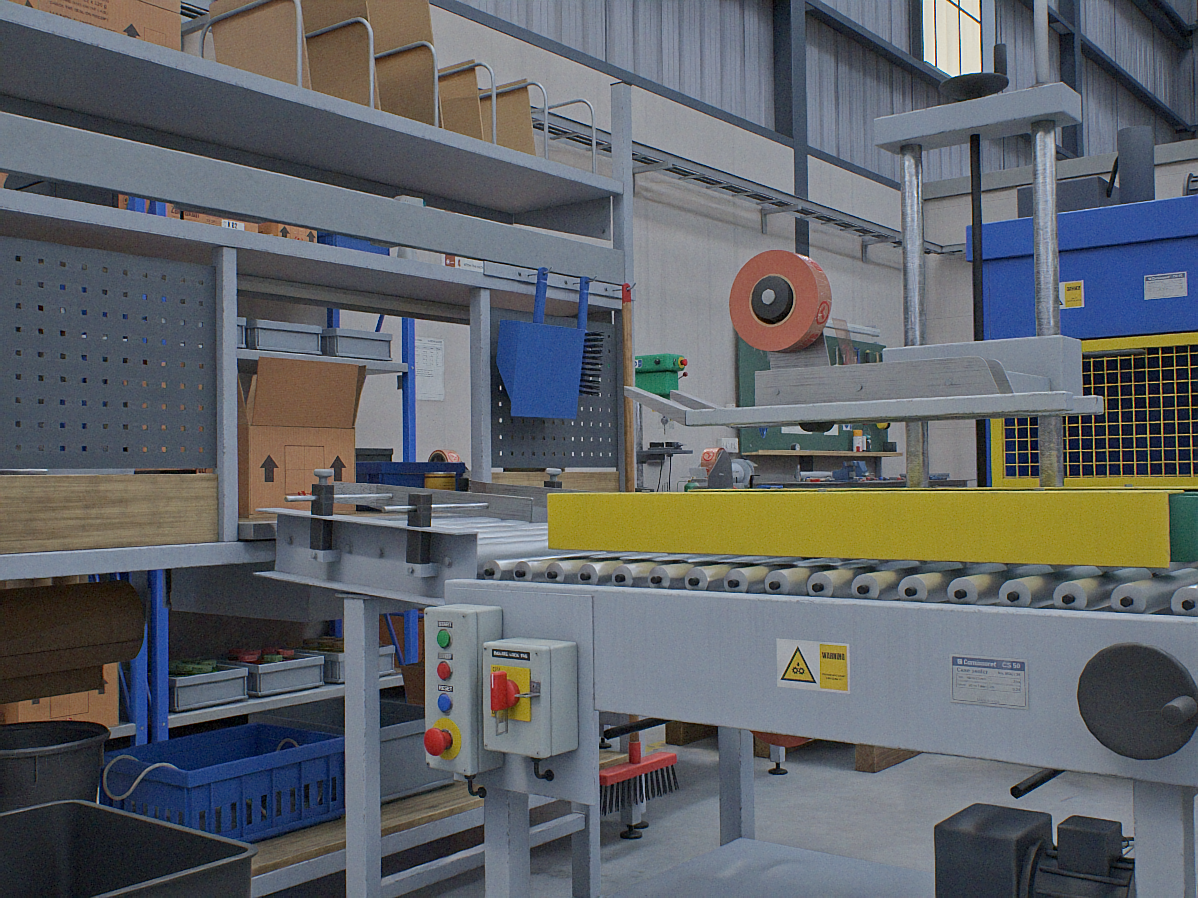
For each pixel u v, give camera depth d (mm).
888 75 10672
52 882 1496
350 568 2231
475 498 2230
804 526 1740
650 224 7522
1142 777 1336
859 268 9689
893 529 1661
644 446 7411
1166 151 9461
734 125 8323
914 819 3426
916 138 2279
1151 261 3880
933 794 3691
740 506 1802
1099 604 1472
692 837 3282
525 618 1853
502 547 2165
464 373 6236
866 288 9774
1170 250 3847
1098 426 4569
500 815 1914
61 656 2690
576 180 3164
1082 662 1375
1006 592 1482
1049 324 2159
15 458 2043
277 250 2431
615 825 3405
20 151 2035
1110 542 1495
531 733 1737
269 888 2374
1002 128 2220
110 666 4131
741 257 8328
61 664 2703
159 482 2244
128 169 2186
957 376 1824
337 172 3043
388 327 5847
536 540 2256
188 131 2672
